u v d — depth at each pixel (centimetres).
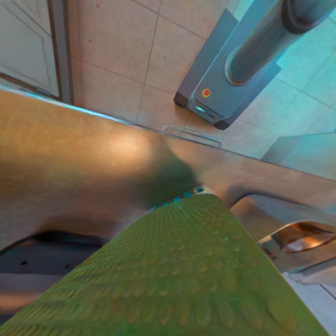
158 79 64.7
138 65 60.6
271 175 10.9
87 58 57.3
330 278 22.0
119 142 7.7
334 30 59.9
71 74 59.7
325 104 81.6
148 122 77.3
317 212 11.7
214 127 83.4
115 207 11.4
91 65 58.9
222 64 47.4
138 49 57.2
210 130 84.4
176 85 67.1
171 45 57.5
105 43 55.0
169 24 53.5
